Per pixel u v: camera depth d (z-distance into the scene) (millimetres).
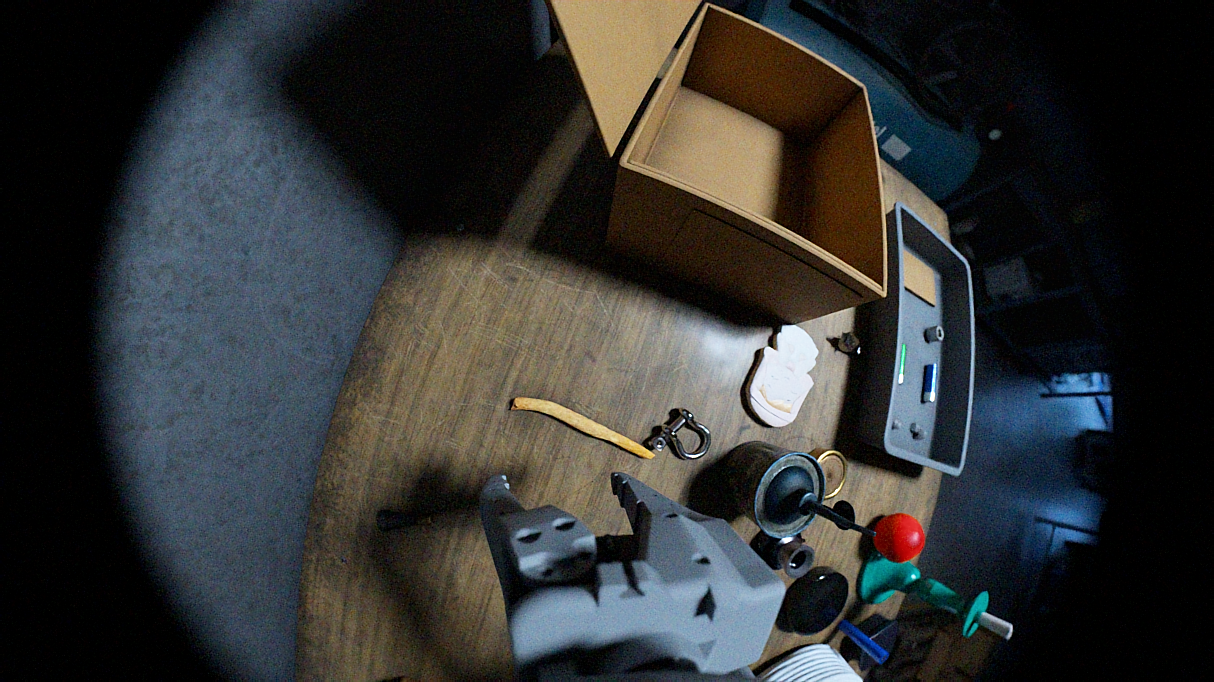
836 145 244
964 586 1151
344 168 150
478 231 242
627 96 134
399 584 183
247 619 107
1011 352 1401
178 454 76
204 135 59
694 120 288
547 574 53
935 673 767
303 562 170
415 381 216
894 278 248
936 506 1210
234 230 93
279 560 152
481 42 204
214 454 100
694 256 208
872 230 177
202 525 87
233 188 84
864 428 236
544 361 232
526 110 270
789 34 699
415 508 199
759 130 299
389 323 220
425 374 218
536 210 251
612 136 135
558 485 217
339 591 171
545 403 217
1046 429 1558
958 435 231
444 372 220
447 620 183
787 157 297
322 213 148
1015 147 693
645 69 142
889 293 252
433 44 160
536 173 258
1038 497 1412
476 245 240
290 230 129
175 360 74
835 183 236
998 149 798
